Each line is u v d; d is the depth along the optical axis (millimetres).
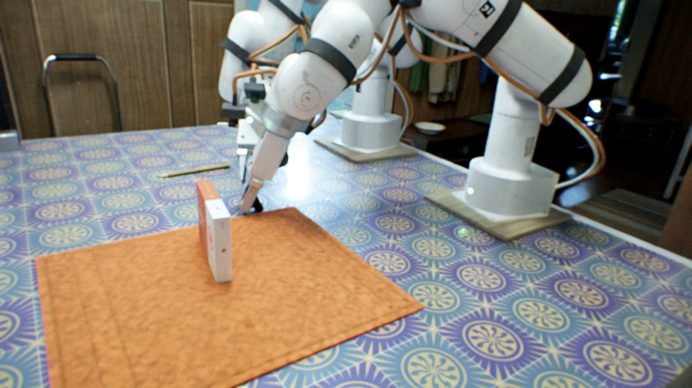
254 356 449
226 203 787
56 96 1906
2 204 722
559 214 825
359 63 620
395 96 3096
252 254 629
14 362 425
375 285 580
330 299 546
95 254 600
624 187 3754
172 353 445
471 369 460
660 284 641
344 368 448
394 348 480
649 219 3142
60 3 1801
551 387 445
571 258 693
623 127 5350
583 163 4319
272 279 576
